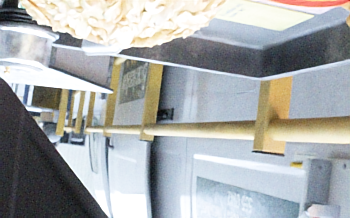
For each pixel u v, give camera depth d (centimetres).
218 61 88.7
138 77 350.0
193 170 248.9
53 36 65.5
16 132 9.3
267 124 101.7
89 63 142.8
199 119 244.7
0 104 9.5
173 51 86.7
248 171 186.8
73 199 9.2
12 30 62.4
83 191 9.3
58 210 8.9
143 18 39.2
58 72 123.7
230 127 120.4
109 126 304.9
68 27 43.9
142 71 339.7
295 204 151.5
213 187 220.6
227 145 206.8
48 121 597.1
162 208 306.6
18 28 62.1
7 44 62.3
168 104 304.3
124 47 45.4
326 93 140.0
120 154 382.9
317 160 130.7
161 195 307.4
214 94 229.5
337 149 131.3
